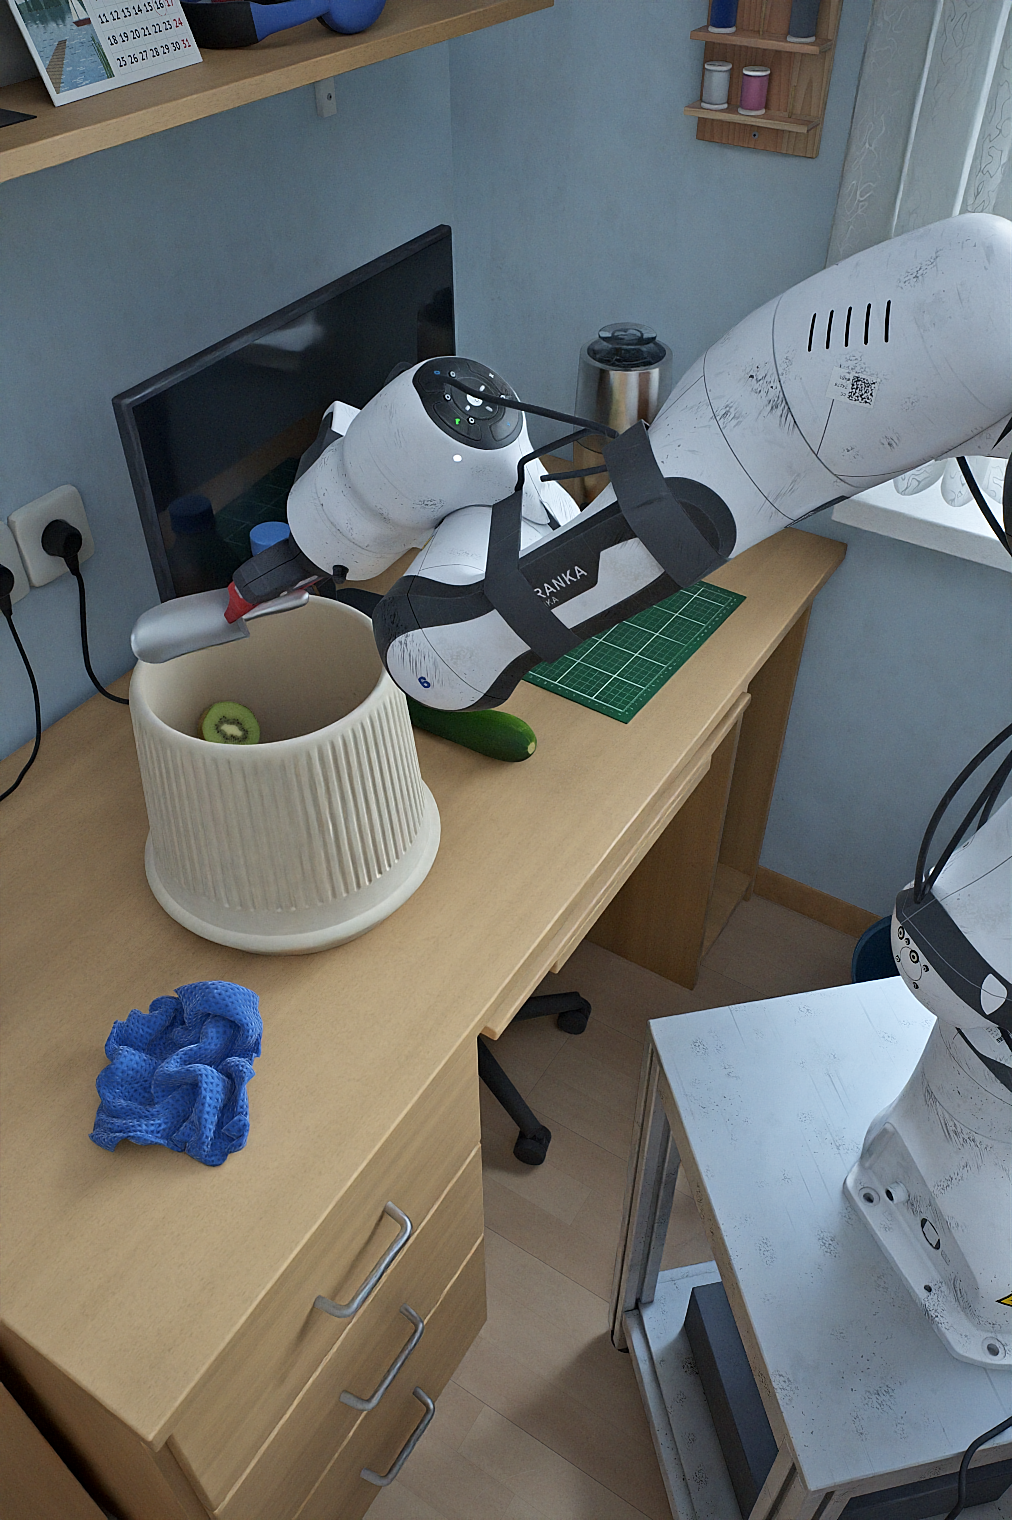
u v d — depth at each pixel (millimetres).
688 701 1328
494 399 672
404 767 1015
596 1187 1675
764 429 576
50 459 1205
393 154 1485
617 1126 1746
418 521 754
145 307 1238
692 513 594
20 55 921
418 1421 1366
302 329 1119
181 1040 964
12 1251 857
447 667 703
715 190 1421
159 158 1185
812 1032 1061
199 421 1040
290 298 1420
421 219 1581
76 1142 922
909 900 703
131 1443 853
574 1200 1660
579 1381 1481
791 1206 939
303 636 1086
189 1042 960
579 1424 1444
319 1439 1088
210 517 1096
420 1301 1202
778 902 2068
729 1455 1256
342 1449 1159
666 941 1889
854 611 1657
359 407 1243
